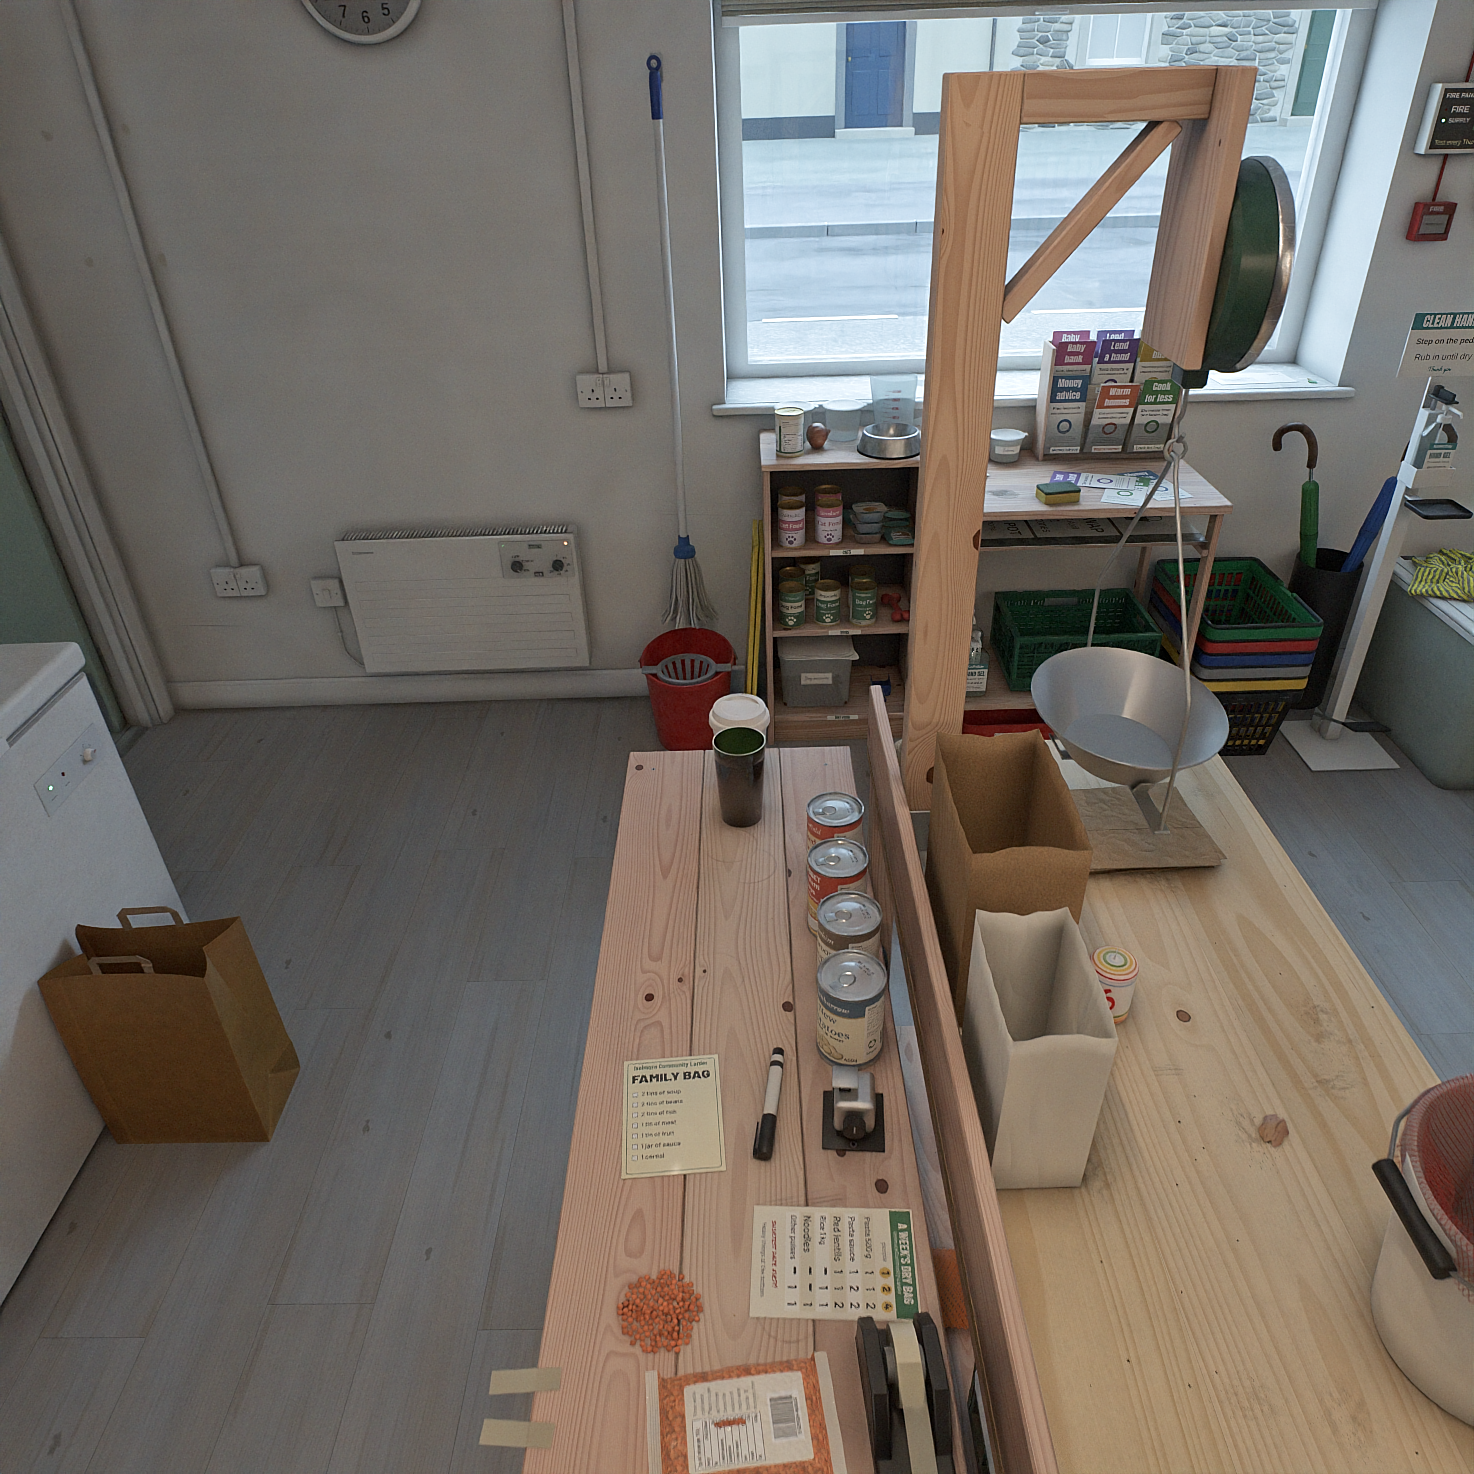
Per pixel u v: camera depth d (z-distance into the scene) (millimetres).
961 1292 1558
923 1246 982
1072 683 1473
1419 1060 1139
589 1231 1005
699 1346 911
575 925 2530
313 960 2456
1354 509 3100
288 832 2874
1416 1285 820
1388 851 2659
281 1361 1687
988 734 3013
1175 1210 1003
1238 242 984
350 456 3009
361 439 2982
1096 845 1436
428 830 2862
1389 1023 1184
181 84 2508
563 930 2516
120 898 2111
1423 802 2824
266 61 2484
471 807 2945
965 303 1078
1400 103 2573
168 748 3254
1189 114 985
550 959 2436
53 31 2446
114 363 2864
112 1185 1967
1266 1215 995
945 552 1227
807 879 1425
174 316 2798
